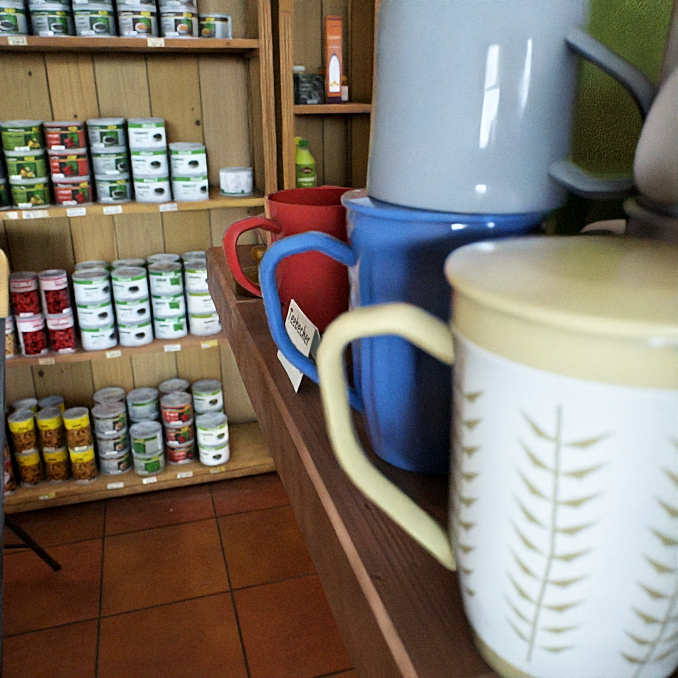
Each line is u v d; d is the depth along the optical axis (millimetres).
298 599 1724
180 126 2064
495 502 158
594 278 143
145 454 2120
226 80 2056
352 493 267
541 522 150
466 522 171
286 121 1872
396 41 222
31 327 1889
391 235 238
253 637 1606
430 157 223
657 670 164
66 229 2073
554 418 139
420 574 223
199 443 2195
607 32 422
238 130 2118
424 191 228
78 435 2043
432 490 269
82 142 1785
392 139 232
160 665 1530
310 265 418
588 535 145
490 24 205
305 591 1751
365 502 262
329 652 1563
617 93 419
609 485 139
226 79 2055
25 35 1657
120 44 1692
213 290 630
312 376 279
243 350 459
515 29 205
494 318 143
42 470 2104
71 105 1958
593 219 308
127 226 2122
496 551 162
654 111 185
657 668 164
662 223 220
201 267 2011
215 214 2188
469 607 185
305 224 408
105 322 1953
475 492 164
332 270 419
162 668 1522
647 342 125
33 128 1733
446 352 169
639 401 130
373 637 214
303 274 421
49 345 2002
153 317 2058
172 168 1878
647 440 133
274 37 1849
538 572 155
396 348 254
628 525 142
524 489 150
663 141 181
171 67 2000
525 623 163
